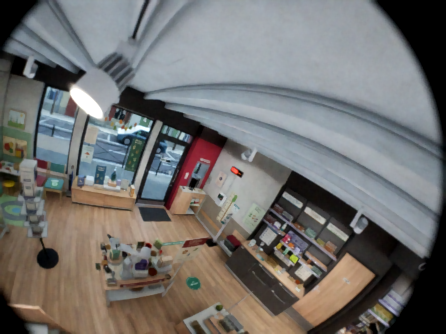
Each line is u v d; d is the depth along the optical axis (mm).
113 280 1065
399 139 158
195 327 1059
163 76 1074
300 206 2521
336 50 161
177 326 1207
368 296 827
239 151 4065
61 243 1445
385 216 574
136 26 209
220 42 378
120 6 228
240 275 2699
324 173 1158
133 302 1399
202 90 963
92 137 2544
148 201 4126
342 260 1596
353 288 1181
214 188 4496
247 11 196
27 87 1020
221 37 346
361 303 858
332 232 1877
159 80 1259
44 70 1132
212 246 3727
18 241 789
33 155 1681
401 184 292
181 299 1842
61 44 342
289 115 476
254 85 610
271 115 584
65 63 1023
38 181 1619
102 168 2726
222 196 4000
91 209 2639
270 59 355
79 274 1258
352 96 246
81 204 2540
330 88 296
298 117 447
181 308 1661
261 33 256
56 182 1999
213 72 671
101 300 1136
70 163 2333
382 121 198
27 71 435
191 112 2146
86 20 281
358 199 834
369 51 97
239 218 3632
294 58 285
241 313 1856
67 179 2395
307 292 1821
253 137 1915
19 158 1367
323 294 1587
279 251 2462
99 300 1116
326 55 196
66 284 973
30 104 1215
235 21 247
